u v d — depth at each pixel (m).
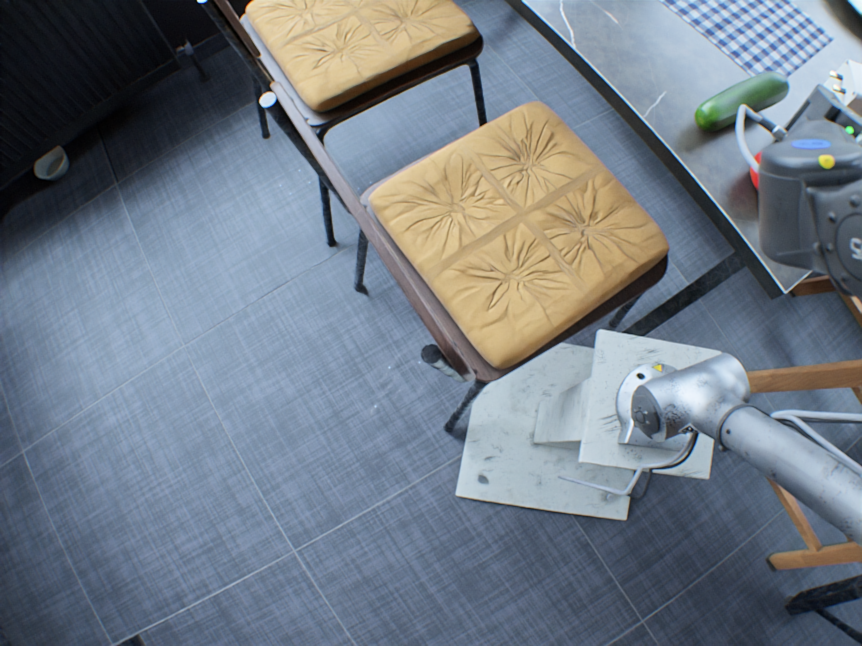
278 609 1.119
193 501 1.182
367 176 1.391
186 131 1.441
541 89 1.462
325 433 1.225
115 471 1.197
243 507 1.180
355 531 1.168
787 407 1.227
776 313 1.291
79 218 1.376
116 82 1.262
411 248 0.818
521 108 0.879
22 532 1.149
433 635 1.106
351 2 0.951
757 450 0.385
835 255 0.233
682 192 1.378
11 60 0.991
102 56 1.156
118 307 1.306
